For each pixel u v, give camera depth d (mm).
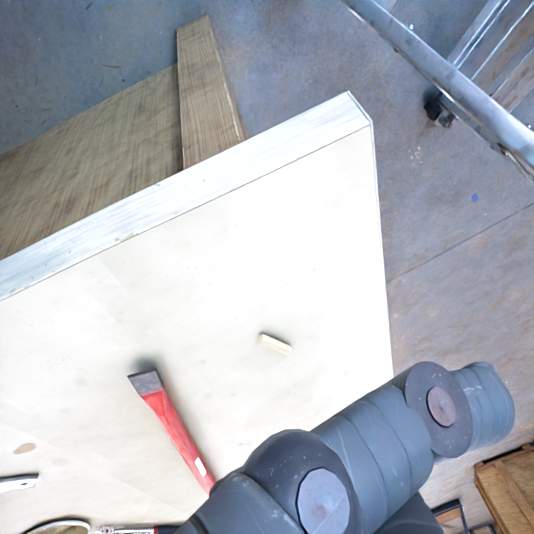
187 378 333
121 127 742
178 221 224
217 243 242
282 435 78
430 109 1143
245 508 64
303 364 364
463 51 543
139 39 901
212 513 65
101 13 850
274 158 221
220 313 287
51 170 736
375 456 77
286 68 1025
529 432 4058
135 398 335
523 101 1268
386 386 91
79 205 607
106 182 623
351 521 67
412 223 1529
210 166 239
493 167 1432
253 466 74
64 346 271
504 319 2249
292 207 237
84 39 874
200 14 897
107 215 245
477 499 6027
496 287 1993
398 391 89
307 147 216
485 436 95
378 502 73
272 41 973
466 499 5827
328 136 216
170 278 252
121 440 378
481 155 1380
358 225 260
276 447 74
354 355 375
